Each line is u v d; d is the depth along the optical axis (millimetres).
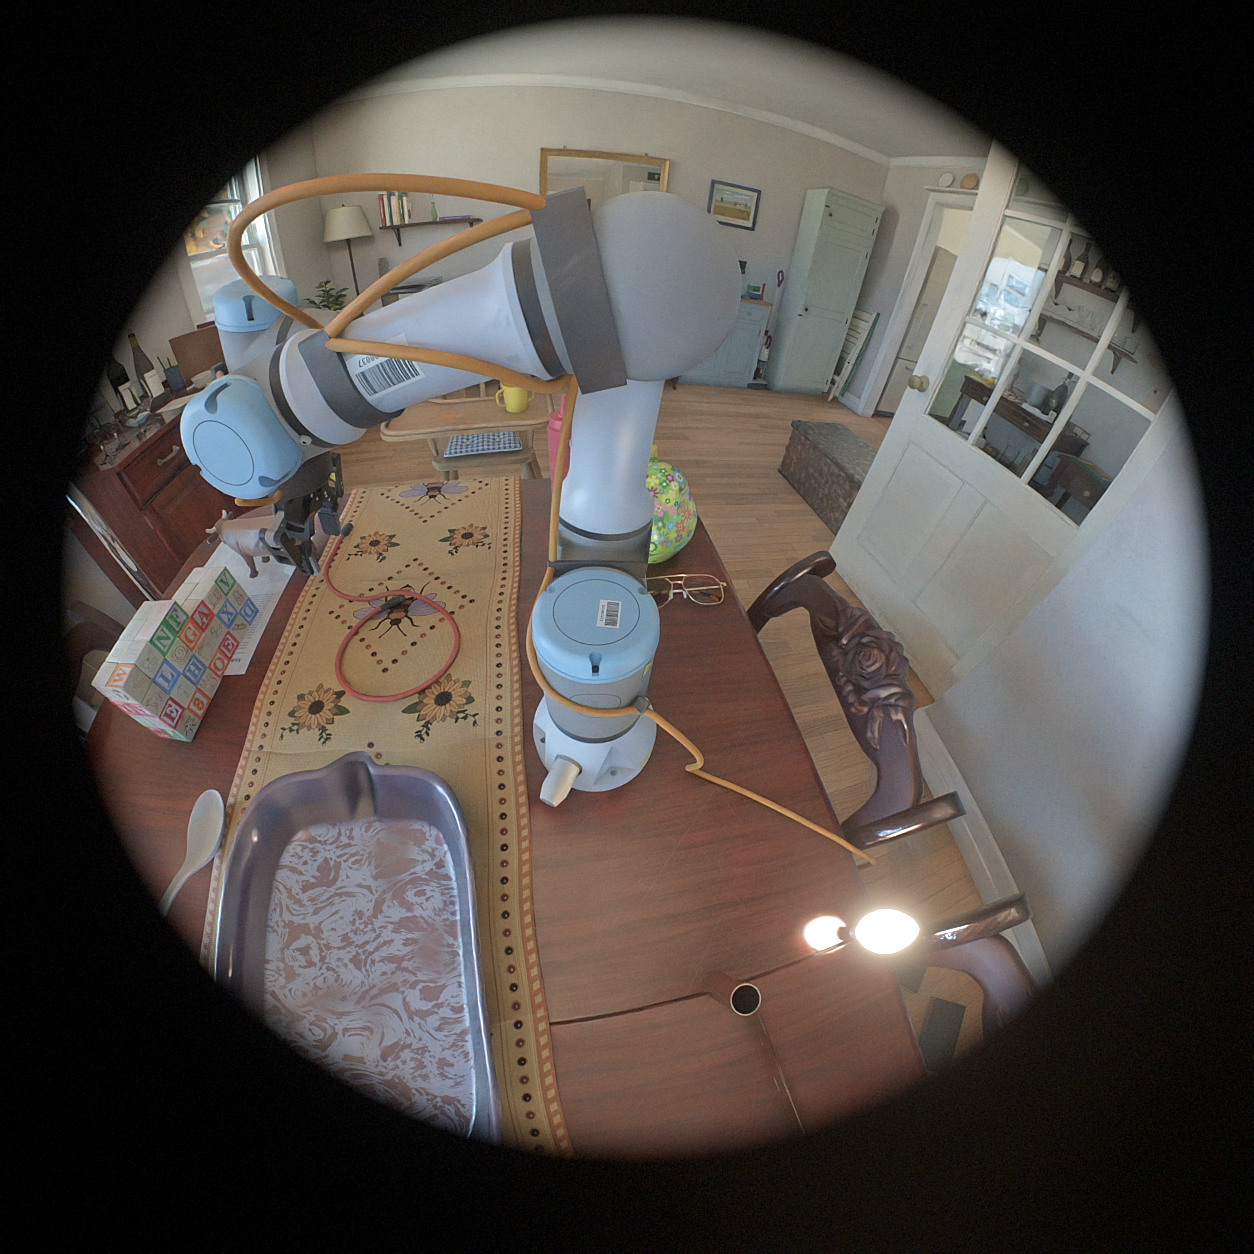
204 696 359
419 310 140
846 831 371
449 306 139
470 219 2322
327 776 302
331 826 302
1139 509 522
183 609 337
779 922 297
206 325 1204
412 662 451
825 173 2490
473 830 333
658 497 526
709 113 2102
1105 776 584
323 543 582
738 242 2915
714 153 2347
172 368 1037
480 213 2429
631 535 330
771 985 259
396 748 377
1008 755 857
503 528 640
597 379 158
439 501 681
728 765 404
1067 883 617
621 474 295
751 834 355
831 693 1353
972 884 881
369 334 143
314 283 2206
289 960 214
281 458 157
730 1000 199
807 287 2962
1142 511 516
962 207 1985
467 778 367
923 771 1139
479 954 229
